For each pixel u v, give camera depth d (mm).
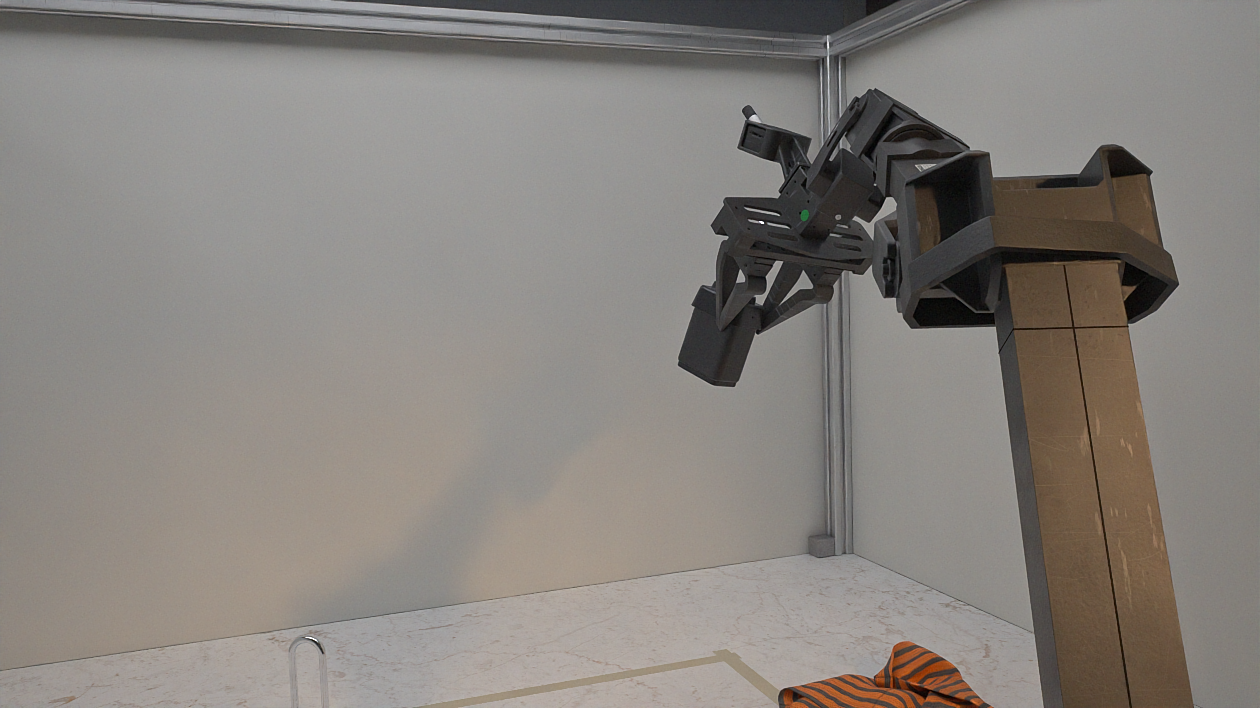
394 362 1181
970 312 402
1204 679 866
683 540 1333
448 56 1183
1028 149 1032
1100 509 322
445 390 1205
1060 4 979
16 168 1030
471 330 1212
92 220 1058
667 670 994
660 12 2072
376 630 1141
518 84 1215
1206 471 853
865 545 1367
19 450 1046
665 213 1295
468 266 1206
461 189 1198
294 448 1146
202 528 1116
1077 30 961
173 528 1105
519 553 1251
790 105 1352
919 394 1232
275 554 1145
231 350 1115
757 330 833
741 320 802
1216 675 855
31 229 1038
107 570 1083
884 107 637
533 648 1068
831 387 1373
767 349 1362
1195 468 863
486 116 1203
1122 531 319
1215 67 824
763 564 1358
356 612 1183
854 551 1395
